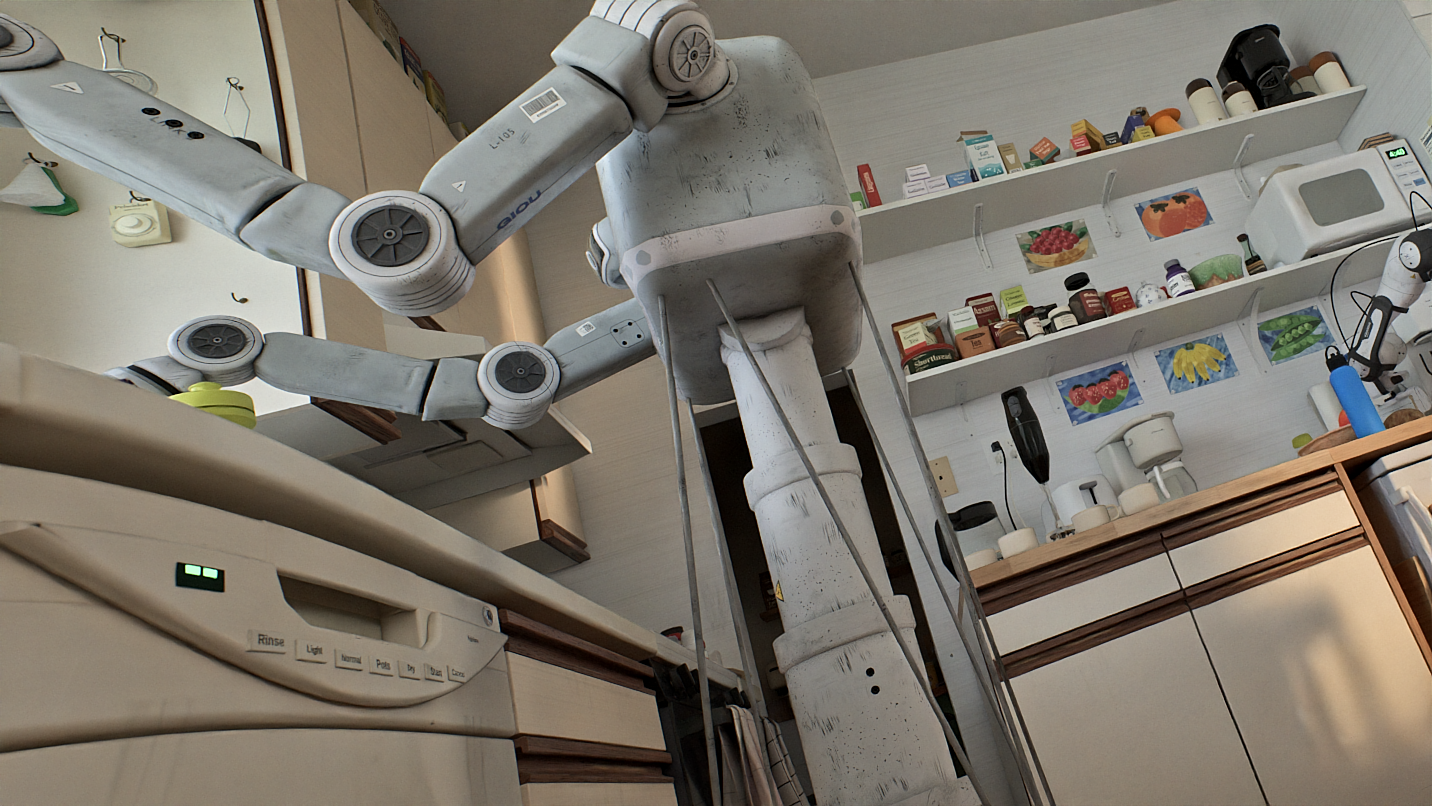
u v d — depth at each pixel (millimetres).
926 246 3233
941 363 2797
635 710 1533
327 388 1212
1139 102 3576
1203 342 3226
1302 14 3599
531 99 966
